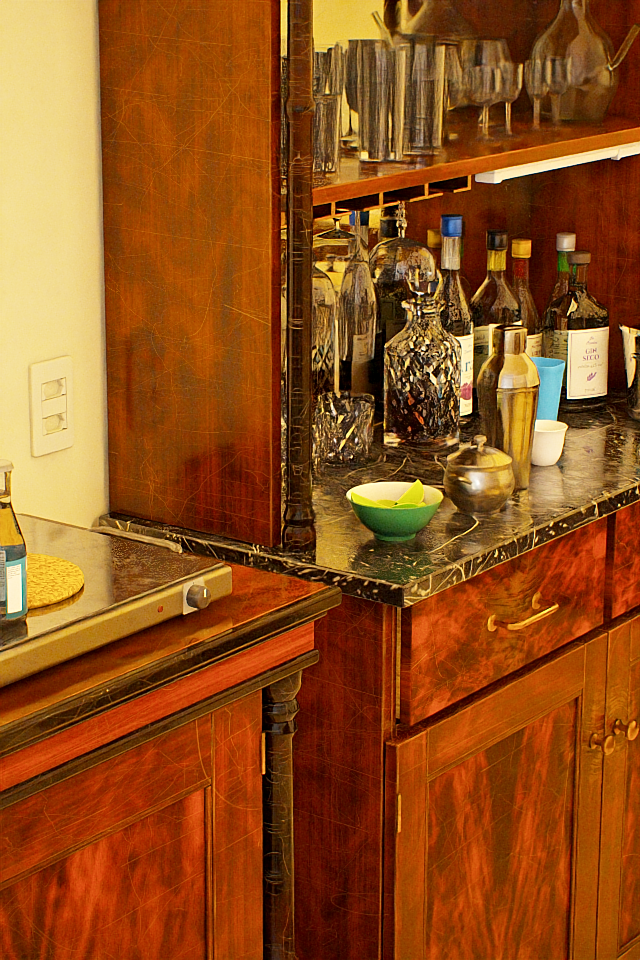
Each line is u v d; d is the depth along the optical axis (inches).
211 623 94.22
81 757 87.74
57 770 86.60
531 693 117.76
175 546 99.27
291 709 99.54
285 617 95.99
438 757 111.07
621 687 126.16
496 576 112.98
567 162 128.62
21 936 88.57
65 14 108.11
